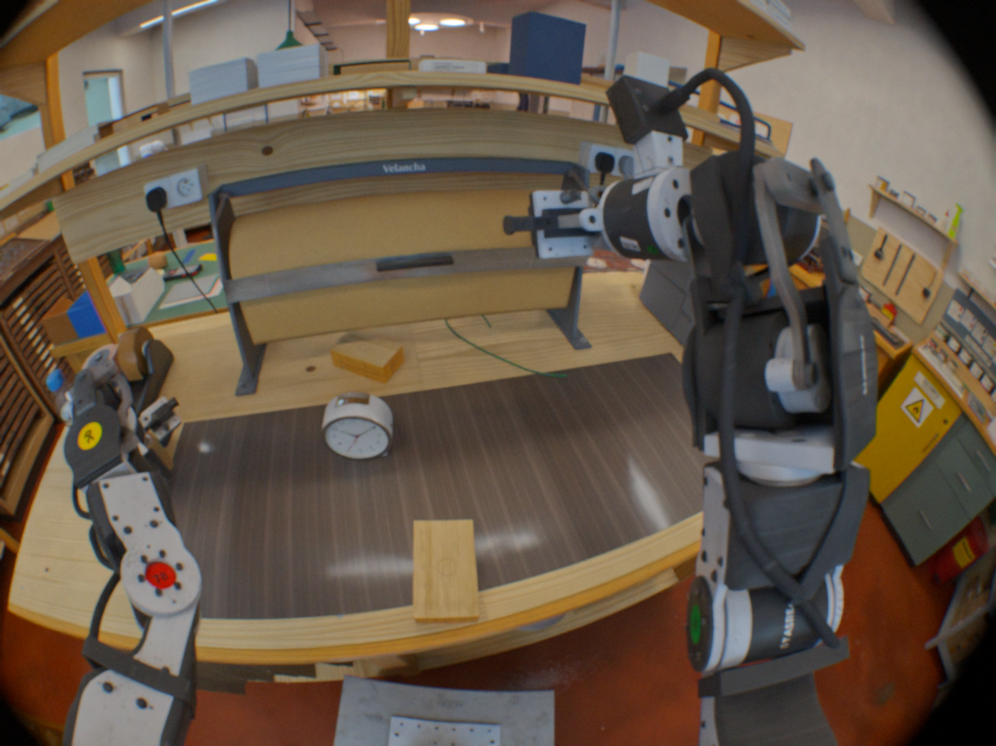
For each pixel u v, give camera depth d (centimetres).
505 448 56.6
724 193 14.0
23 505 92.3
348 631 34.5
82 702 5.8
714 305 16.8
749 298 14.1
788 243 12.2
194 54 268.1
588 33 378.9
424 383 66.8
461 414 61.5
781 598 11.9
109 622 26.0
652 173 18.7
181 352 69.7
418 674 92.9
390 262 55.4
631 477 52.9
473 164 60.6
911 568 89.5
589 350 76.7
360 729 49.4
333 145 61.3
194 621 17.5
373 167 56.4
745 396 13.9
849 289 9.6
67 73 114.9
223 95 33.9
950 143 57.7
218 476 47.9
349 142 61.8
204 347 71.4
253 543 41.0
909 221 112.1
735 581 12.1
